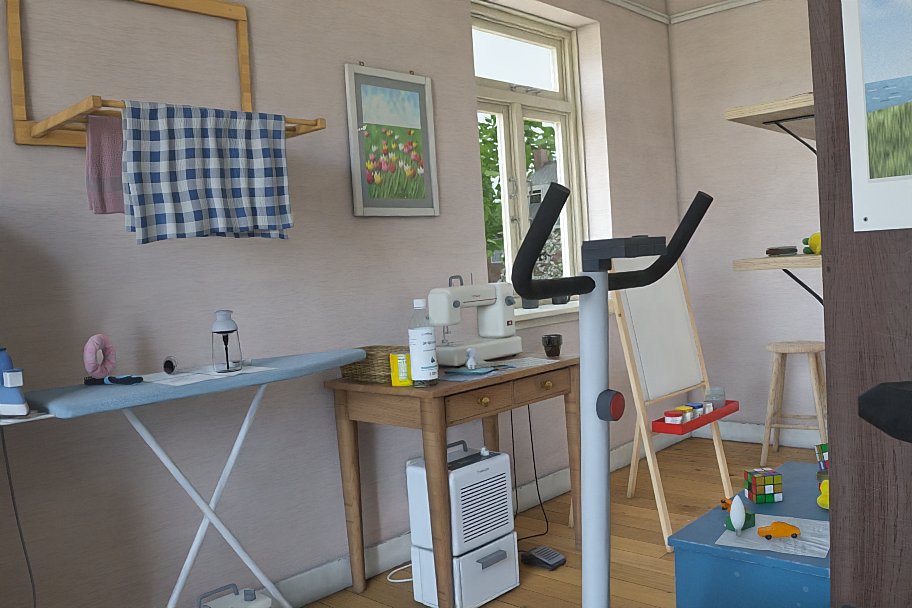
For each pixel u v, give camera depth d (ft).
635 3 13.829
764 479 6.574
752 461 13.123
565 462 12.233
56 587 6.687
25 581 6.499
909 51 4.126
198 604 6.832
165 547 7.439
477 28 11.927
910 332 4.265
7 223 6.446
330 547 8.887
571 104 13.433
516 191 12.274
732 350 14.547
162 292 7.460
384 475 9.498
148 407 7.343
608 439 4.273
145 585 7.283
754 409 14.344
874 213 4.326
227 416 7.956
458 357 9.073
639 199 13.965
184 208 6.153
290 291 8.537
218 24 7.911
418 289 9.950
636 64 13.966
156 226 6.031
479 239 10.809
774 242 13.842
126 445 7.180
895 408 3.096
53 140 6.668
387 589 8.871
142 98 7.321
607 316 4.217
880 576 4.465
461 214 10.548
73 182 6.851
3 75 6.418
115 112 6.091
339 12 9.059
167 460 6.476
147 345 7.344
